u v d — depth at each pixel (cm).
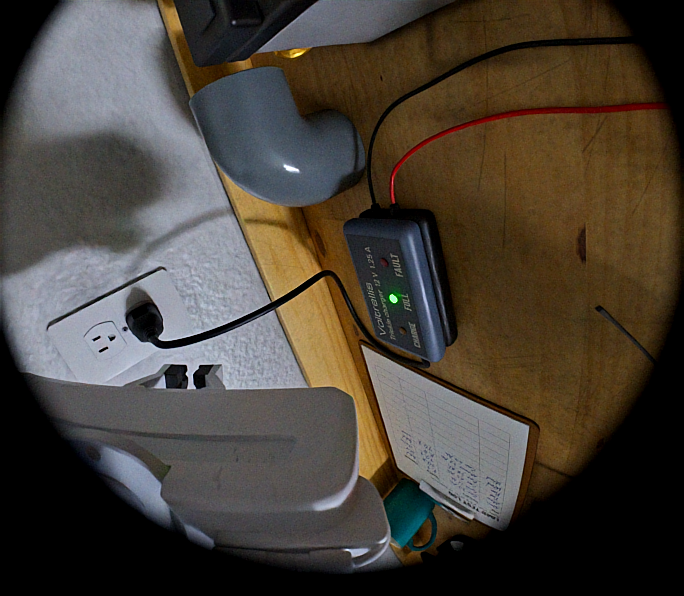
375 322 27.7
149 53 27.8
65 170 23.9
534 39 14.3
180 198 30.5
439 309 24.2
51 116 22.9
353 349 43.2
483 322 24.3
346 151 24.7
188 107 30.6
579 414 20.5
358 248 25.0
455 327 25.4
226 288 34.0
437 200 22.9
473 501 36.3
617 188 14.2
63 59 23.0
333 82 25.5
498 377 25.4
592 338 18.0
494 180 19.1
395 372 36.6
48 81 22.4
